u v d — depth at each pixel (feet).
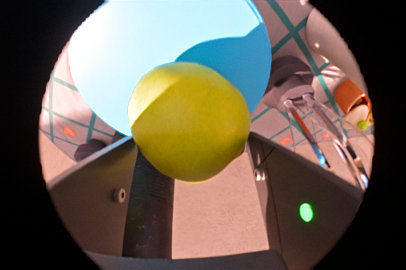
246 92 0.374
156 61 0.297
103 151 0.191
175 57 0.295
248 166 1.375
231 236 1.031
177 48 0.281
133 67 0.302
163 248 0.430
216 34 0.266
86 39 0.242
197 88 0.195
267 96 0.551
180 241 1.038
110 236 0.176
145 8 0.221
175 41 0.271
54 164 1.599
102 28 0.233
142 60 0.292
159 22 0.242
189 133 0.189
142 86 0.210
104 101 0.360
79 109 0.673
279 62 0.475
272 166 0.203
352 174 0.347
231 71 0.328
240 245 0.987
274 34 0.490
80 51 0.257
